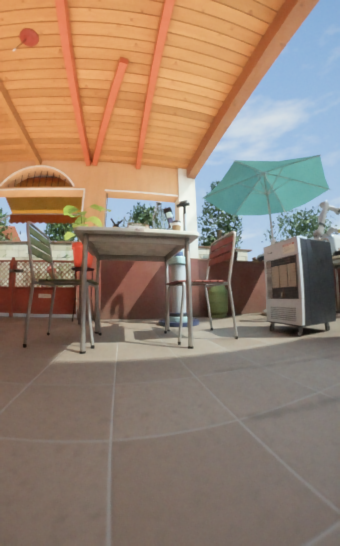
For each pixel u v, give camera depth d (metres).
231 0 0.879
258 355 1.018
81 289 1.132
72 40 1.154
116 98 1.867
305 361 0.842
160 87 1.761
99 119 2.151
